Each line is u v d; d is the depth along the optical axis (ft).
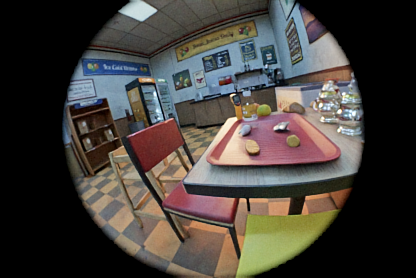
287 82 9.675
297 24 4.850
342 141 0.734
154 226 2.777
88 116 7.410
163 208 1.844
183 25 10.234
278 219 0.618
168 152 2.273
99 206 3.583
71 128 5.843
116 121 9.908
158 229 2.676
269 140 1.113
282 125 1.204
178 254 1.977
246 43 10.664
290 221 0.575
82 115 6.315
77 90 6.467
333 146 0.637
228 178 0.752
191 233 2.496
